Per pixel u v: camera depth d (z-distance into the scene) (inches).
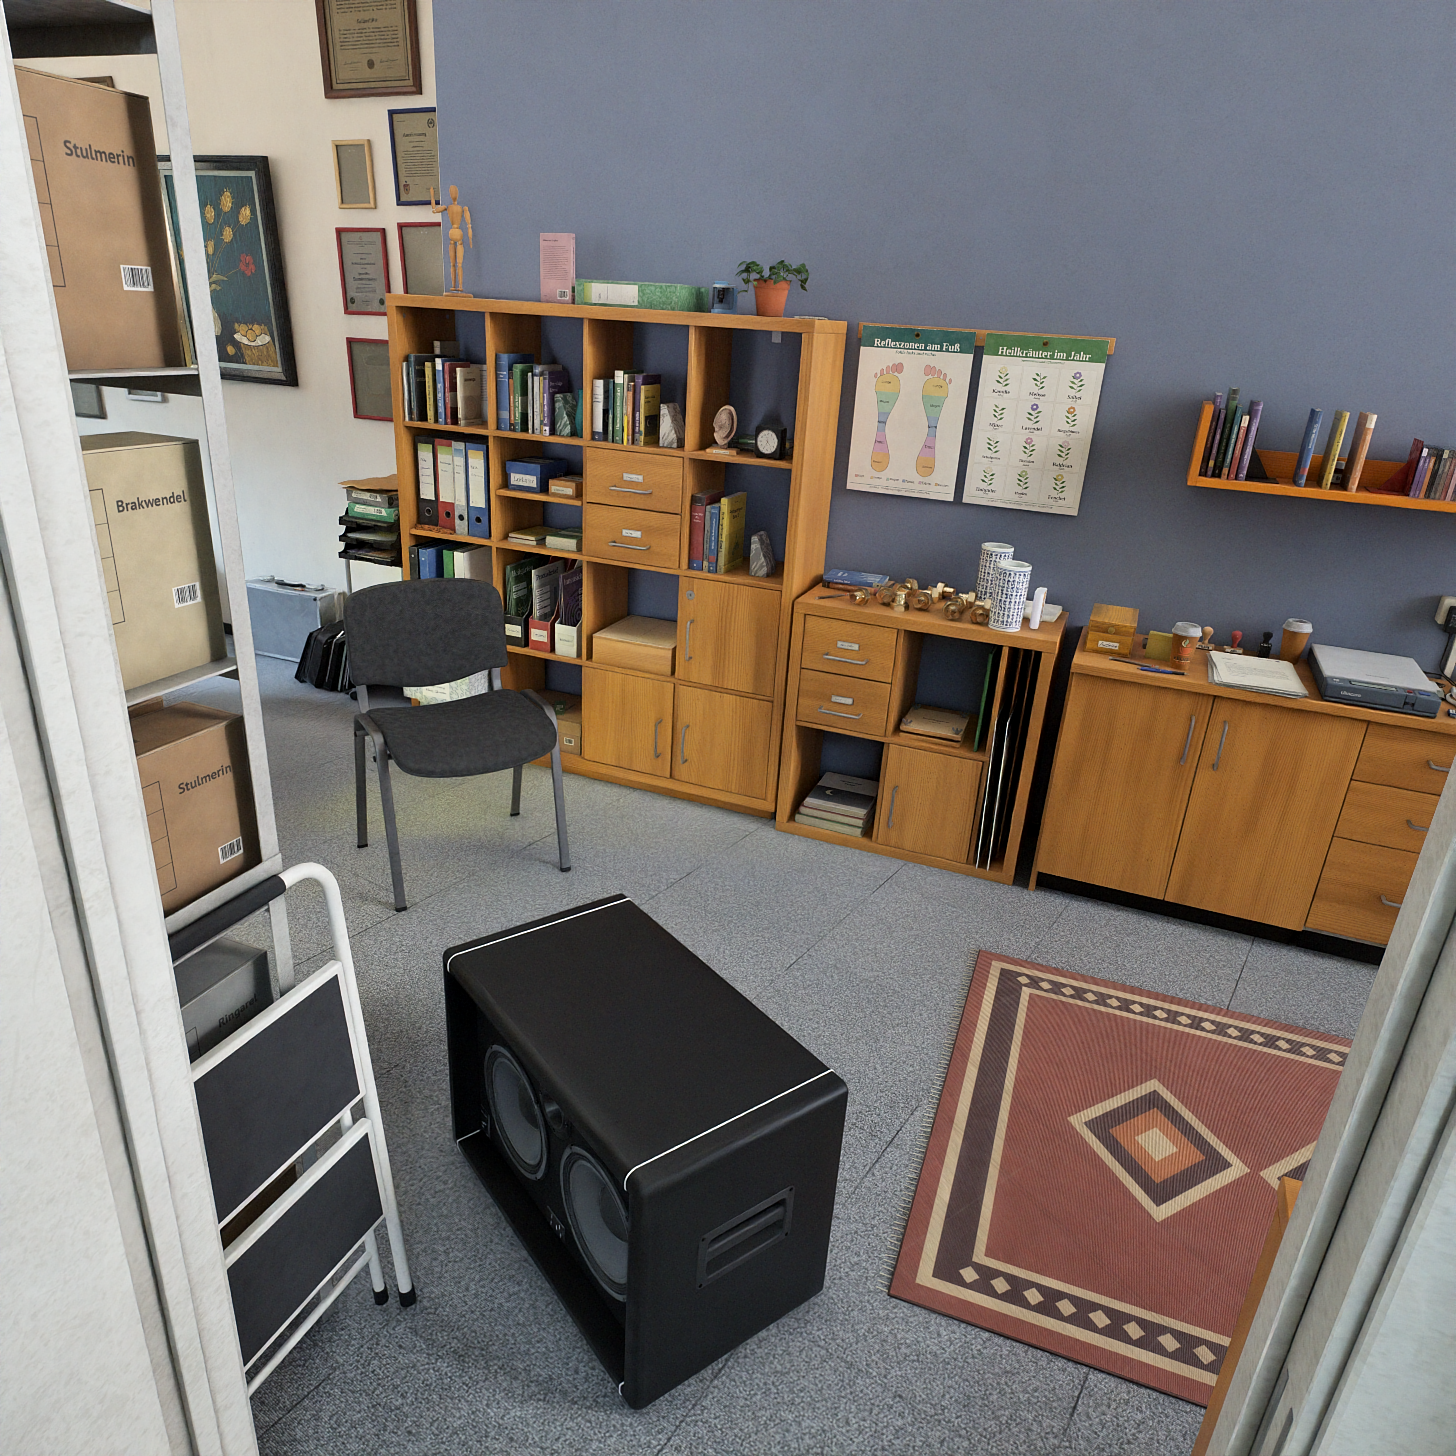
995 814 125.07
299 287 169.34
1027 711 130.23
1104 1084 94.67
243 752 54.03
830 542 137.71
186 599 49.30
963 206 118.39
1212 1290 74.81
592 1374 66.56
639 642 138.91
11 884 31.60
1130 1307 73.12
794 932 115.51
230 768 53.44
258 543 191.26
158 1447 42.28
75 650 34.11
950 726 128.34
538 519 150.85
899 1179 83.13
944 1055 97.53
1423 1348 19.90
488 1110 81.45
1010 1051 98.24
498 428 136.82
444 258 144.98
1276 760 110.43
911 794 128.97
